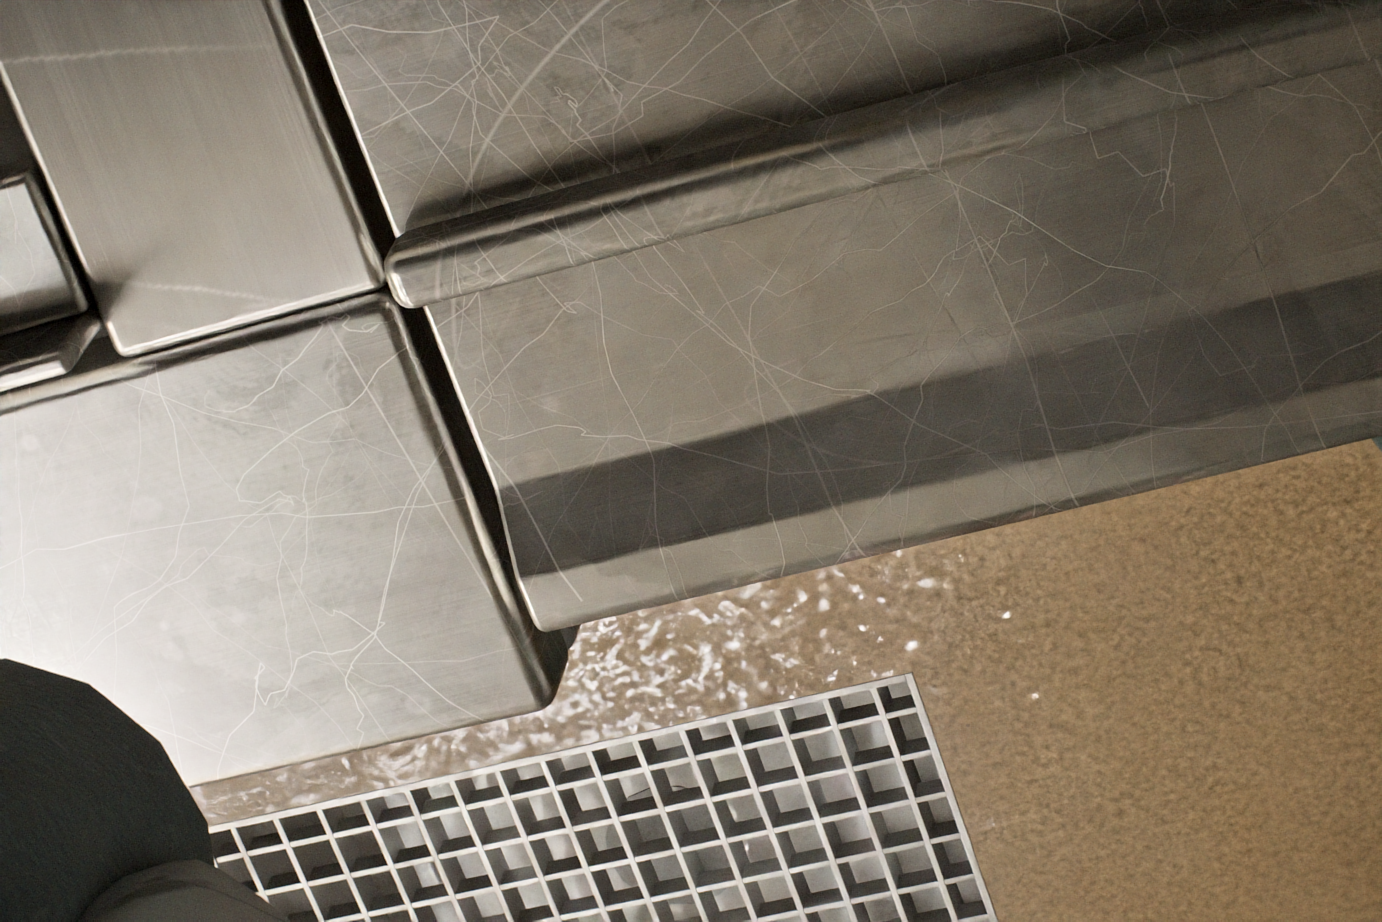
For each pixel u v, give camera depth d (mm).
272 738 669
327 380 630
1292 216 585
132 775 113
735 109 592
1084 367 603
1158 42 565
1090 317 600
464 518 640
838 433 615
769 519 620
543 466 630
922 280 601
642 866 1743
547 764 1717
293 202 615
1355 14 553
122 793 112
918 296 603
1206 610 1619
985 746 1671
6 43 609
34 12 605
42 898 103
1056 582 1624
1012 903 1711
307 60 606
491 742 1713
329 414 634
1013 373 606
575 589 632
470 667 654
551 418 625
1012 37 578
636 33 588
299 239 618
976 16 578
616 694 1689
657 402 620
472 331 619
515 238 594
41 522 654
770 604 1653
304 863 1774
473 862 1919
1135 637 1631
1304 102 576
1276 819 1666
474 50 594
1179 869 1688
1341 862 1672
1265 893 1687
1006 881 1706
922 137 574
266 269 622
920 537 618
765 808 1708
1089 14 574
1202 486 1589
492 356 621
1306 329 592
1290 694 1633
